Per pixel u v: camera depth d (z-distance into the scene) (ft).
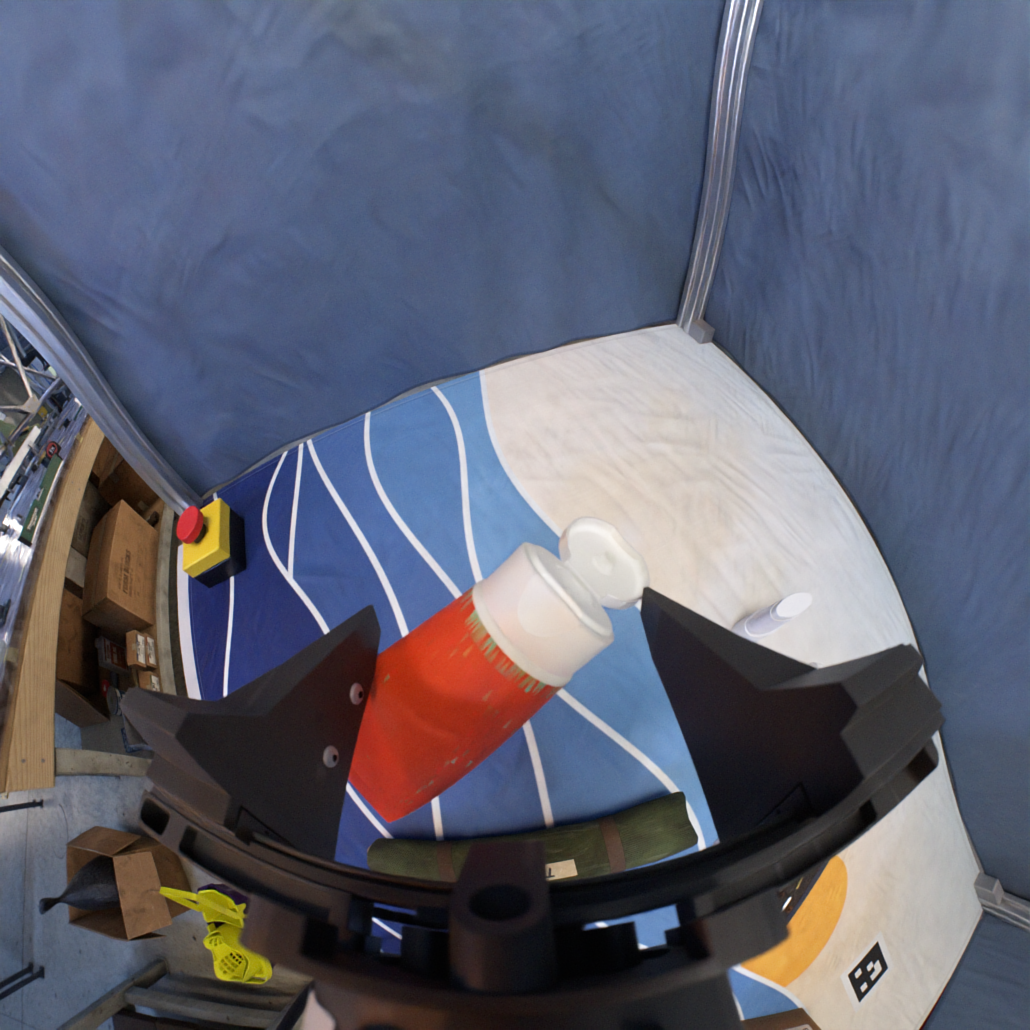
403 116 0.498
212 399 0.992
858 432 1.029
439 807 0.778
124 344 0.537
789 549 1.093
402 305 1.145
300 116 0.334
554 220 1.031
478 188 0.839
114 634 2.268
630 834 0.620
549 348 1.569
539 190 0.906
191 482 1.191
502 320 1.374
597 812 0.763
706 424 1.357
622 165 0.861
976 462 0.435
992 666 0.354
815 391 1.178
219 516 1.020
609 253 1.239
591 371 1.502
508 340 1.475
